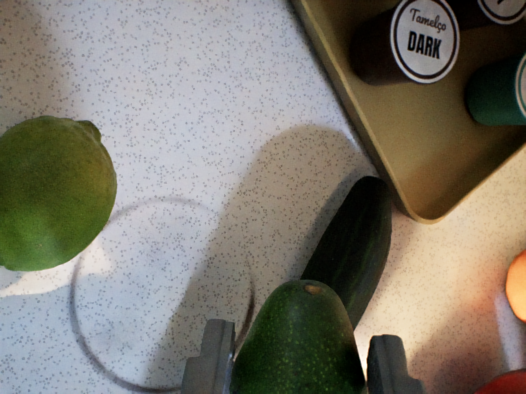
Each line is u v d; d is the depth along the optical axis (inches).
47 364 12.30
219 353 8.93
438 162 15.42
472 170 15.66
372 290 13.47
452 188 15.45
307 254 14.36
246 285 13.83
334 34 13.93
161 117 12.70
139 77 12.45
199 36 12.85
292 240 14.17
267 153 13.71
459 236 16.07
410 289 15.62
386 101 14.64
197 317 13.44
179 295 13.23
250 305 13.89
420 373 16.01
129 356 12.94
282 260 14.12
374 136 13.91
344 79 13.45
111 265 12.60
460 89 15.46
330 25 13.87
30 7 11.53
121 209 12.57
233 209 13.52
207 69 12.98
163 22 12.53
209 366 8.63
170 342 13.26
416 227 15.50
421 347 15.94
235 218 13.56
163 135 12.76
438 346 16.15
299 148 14.01
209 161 13.20
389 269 15.30
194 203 13.16
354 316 13.22
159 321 13.12
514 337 17.18
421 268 15.69
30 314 12.08
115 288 12.68
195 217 13.20
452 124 15.47
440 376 16.28
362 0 14.13
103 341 12.69
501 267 16.74
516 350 17.26
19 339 12.04
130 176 12.57
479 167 15.68
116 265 12.64
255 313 13.98
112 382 12.85
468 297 16.39
